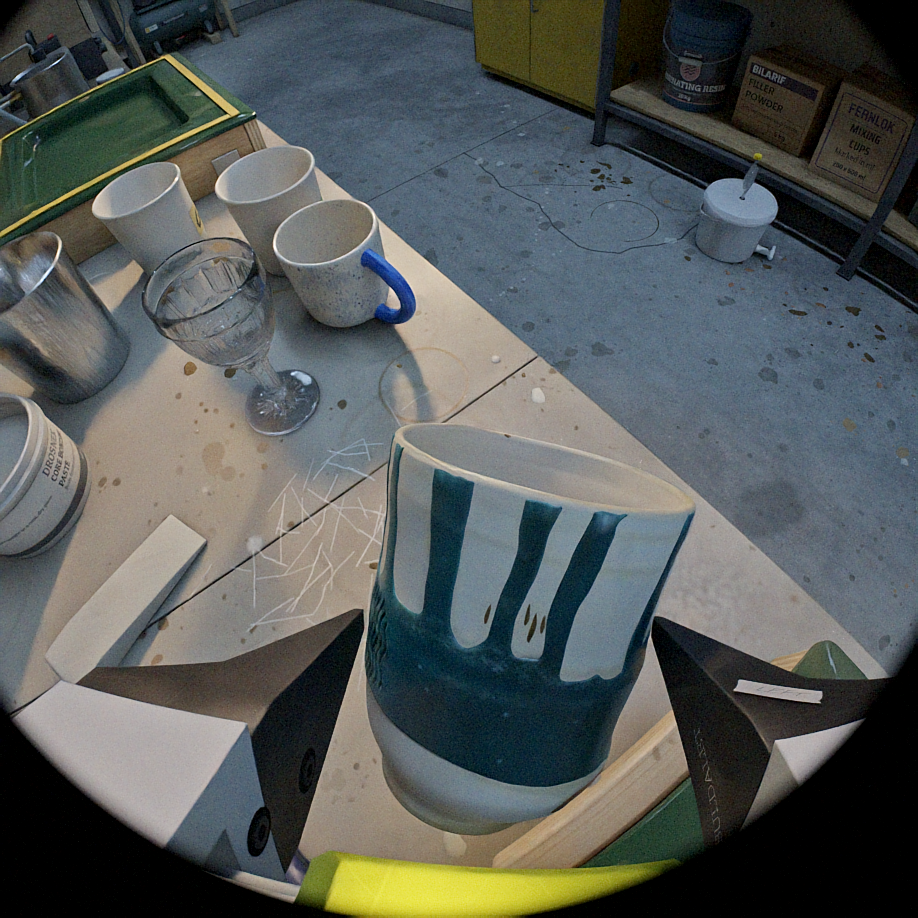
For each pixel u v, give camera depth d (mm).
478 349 400
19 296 409
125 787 51
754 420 1228
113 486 361
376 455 352
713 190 1524
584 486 156
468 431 162
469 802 96
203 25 3866
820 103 1394
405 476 109
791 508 1078
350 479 343
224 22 4150
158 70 761
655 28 2033
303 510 332
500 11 2260
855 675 181
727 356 1358
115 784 51
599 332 1467
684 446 1213
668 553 98
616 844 162
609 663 97
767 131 1607
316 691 92
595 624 94
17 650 287
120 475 366
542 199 1901
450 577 98
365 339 421
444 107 2487
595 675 95
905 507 1025
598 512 89
